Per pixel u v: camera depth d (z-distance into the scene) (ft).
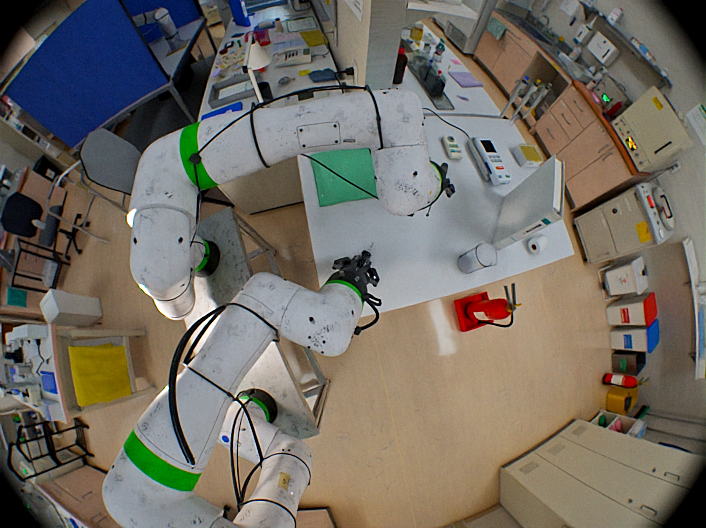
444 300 4.822
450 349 4.587
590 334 4.606
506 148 2.775
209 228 2.777
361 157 2.621
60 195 5.061
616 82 2.584
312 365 4.063
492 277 2.339
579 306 4.800
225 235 2.757
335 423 4.205
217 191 5.327
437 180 1.363
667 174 2.293
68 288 4.568
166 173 0.908
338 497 3.731
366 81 2.200
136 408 3.953
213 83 3.310
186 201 1.001
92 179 2.144
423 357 4.549
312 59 3.423
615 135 2.982
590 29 2.250
